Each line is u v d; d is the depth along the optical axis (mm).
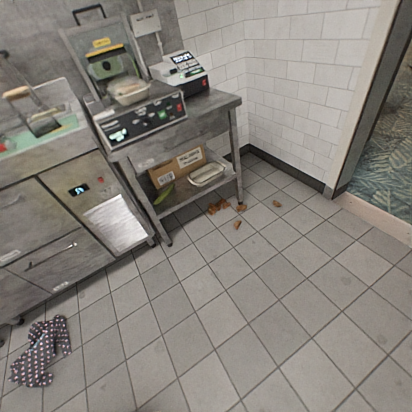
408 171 1479
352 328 917
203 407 834
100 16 1001
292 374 851
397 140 1735
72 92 1092
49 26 937
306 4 987
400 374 791
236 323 1020
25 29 907
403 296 963
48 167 799
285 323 980
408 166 1512
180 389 887
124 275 1337
